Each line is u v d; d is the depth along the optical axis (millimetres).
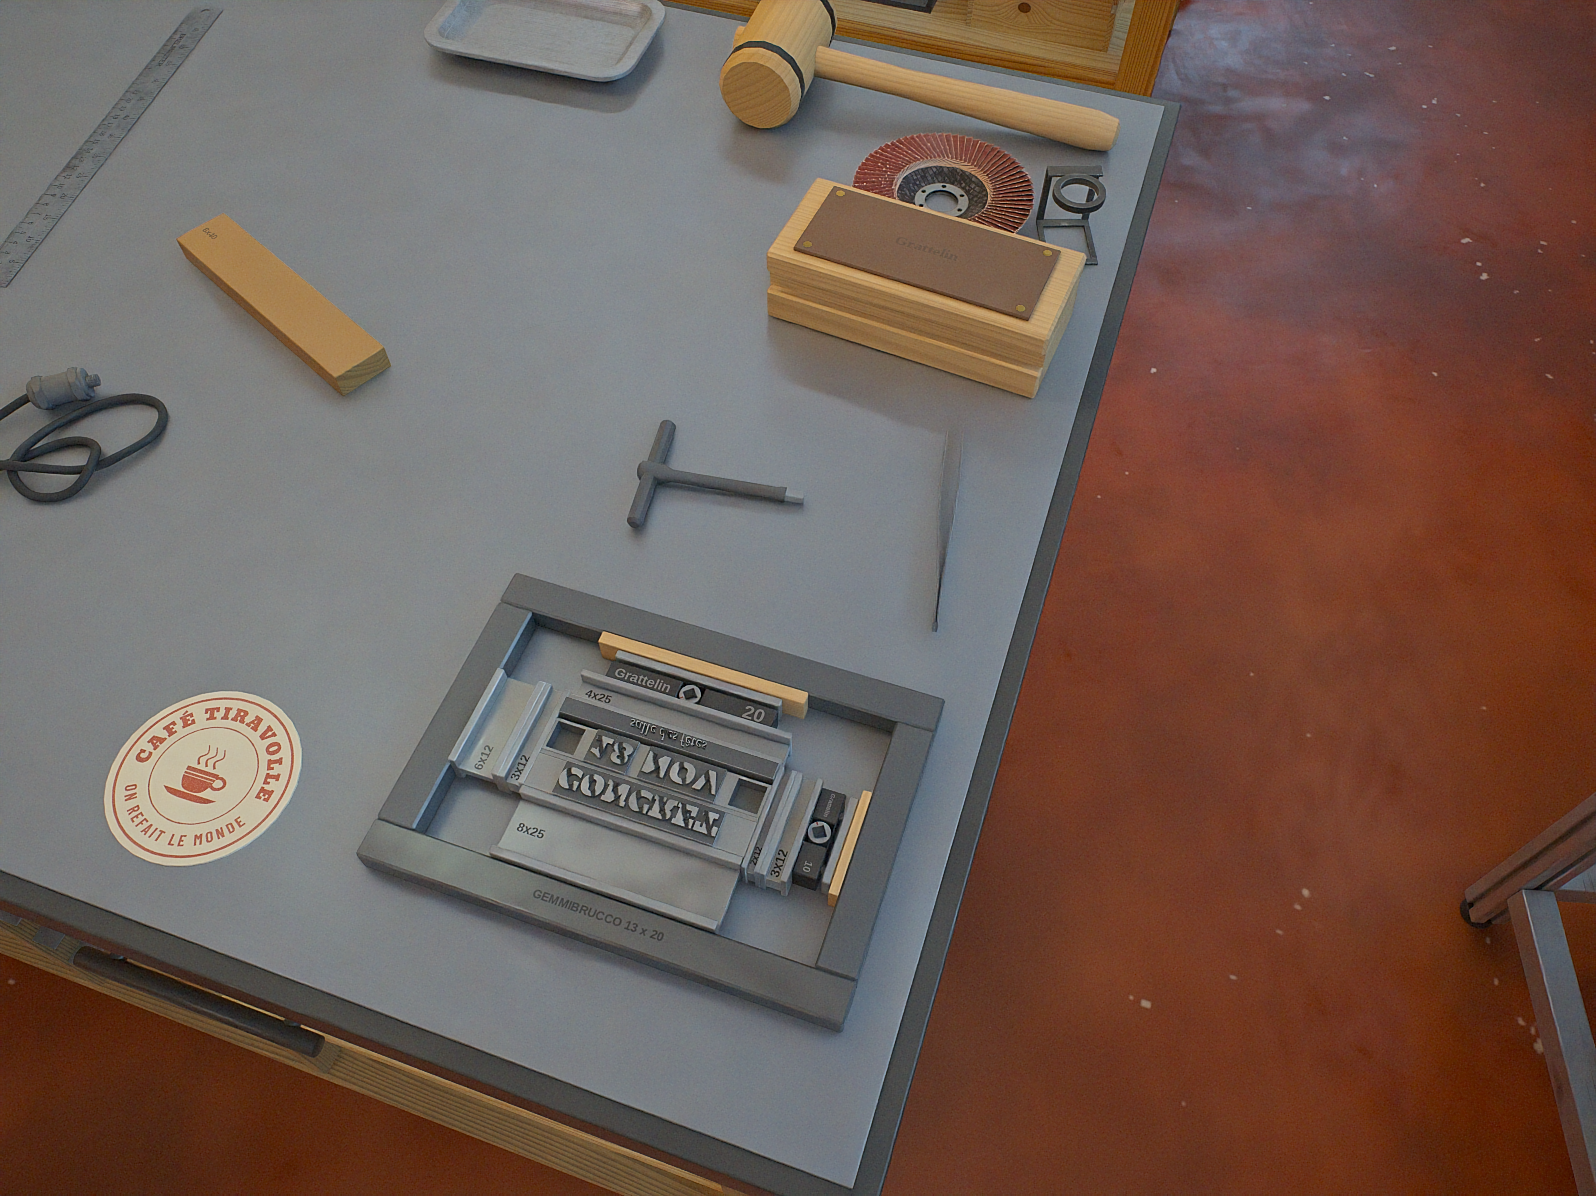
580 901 554
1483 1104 1370
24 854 583
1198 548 1791
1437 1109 1367
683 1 2272
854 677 618
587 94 911
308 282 799
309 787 602
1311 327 2041
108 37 950
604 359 762
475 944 559
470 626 654
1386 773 1593
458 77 922
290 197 846
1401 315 2057
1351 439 1907
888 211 755
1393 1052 1401
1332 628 1716
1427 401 1951
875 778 605
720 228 829
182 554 679
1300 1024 1418
